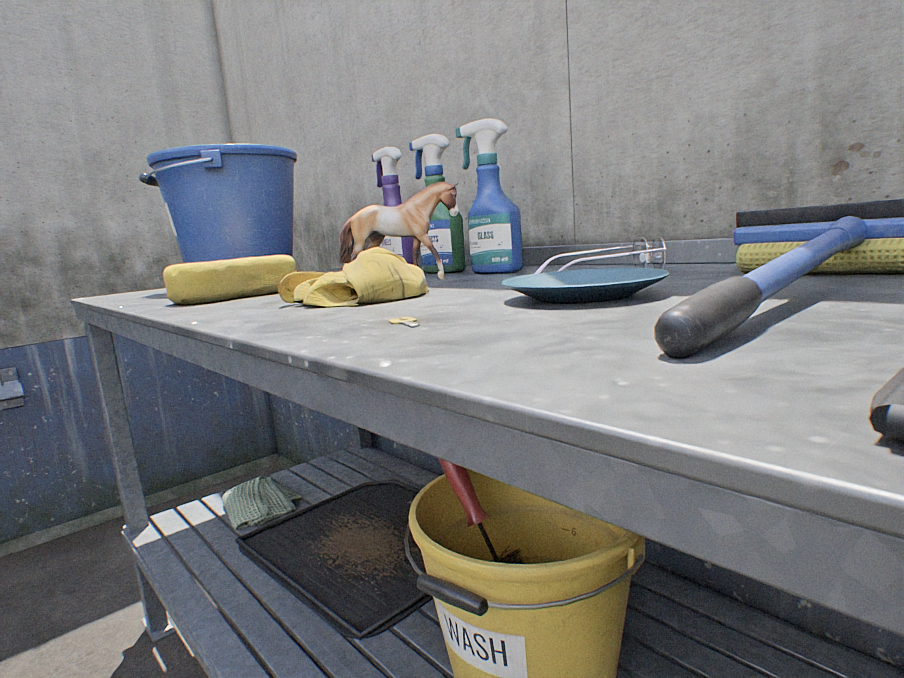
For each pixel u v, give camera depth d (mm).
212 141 2018
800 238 597
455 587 588
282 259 912
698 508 191
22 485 1749
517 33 1025
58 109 1720
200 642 882
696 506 192
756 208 779
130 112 1845
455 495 802
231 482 2119
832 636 808
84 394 1834
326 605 939
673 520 199
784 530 171
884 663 753
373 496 1321
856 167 686
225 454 2154
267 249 1114
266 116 1821
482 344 378
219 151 1014
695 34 797
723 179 804
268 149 1066
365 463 1532
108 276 1847
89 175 1787
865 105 669
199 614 951
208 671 848
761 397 229
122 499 1249
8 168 1656
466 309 552
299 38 1584
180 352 638
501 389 270
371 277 655
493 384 279
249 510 1248
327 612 914
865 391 226
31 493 1766
